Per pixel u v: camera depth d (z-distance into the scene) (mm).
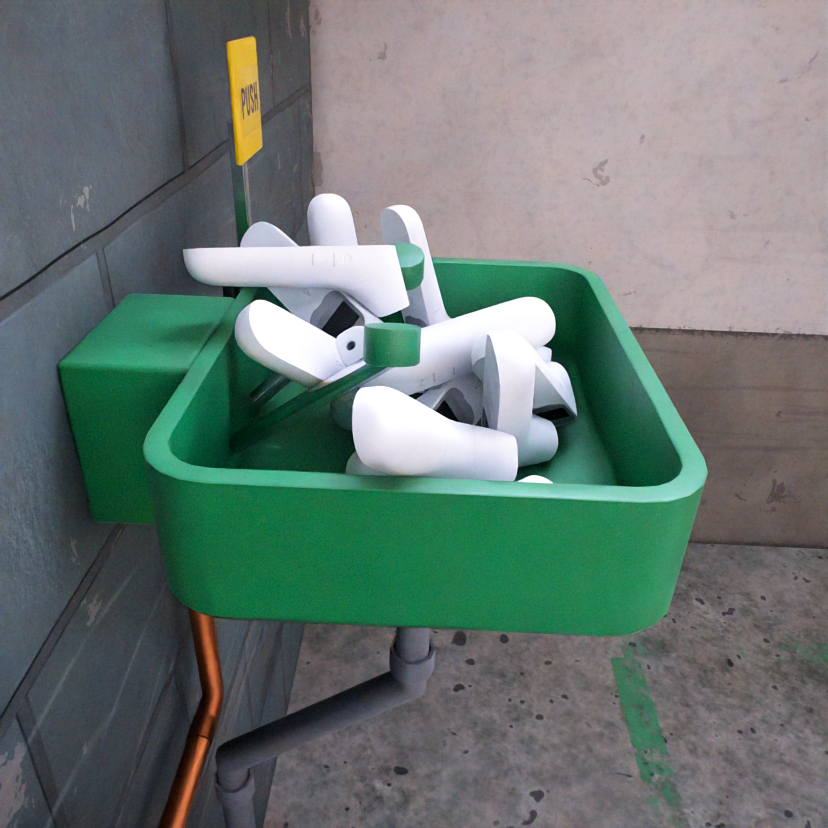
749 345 1520
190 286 677
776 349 1523
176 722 692
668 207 1386
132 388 437
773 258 1427
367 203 1401
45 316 420
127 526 553
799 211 1381
